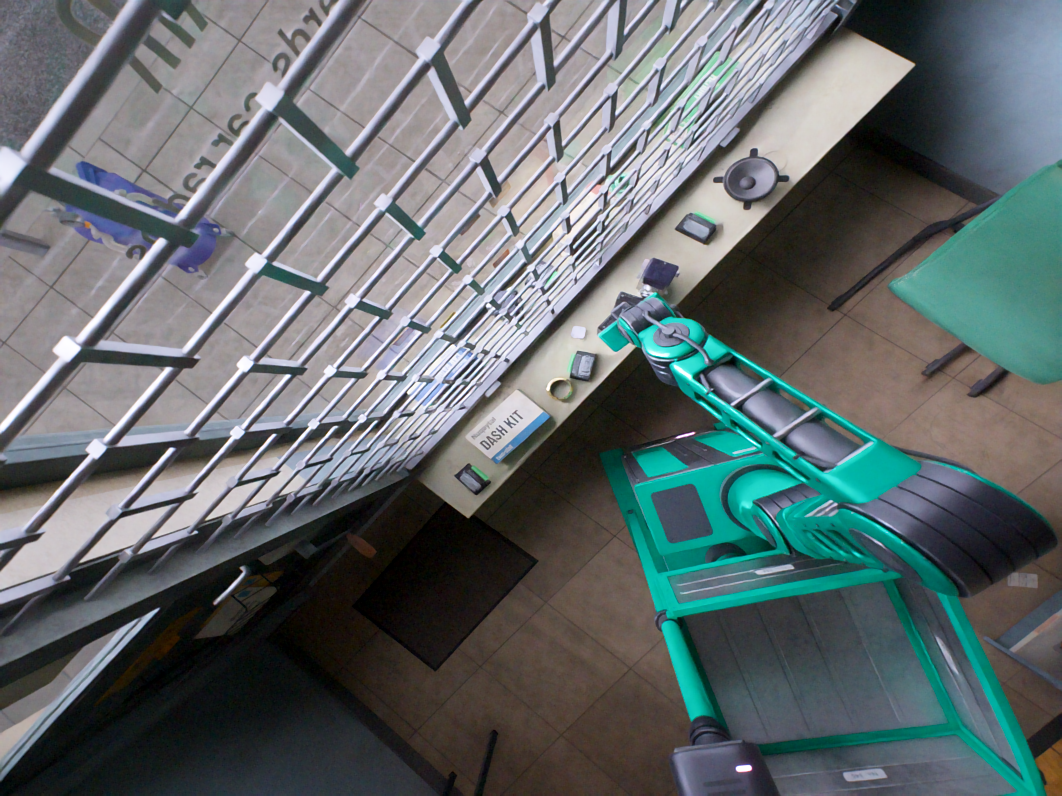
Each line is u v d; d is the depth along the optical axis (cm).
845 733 92.7
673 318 58.1
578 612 184.6
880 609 91.5
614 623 182.5
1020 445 161.8
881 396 167.6
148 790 137.1
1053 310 117.3
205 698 165.2
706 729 55.4
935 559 35.3
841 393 169.5
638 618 181.1
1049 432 160.7
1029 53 119.1
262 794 152.1
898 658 91.2
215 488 70.0
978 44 123.8
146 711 132.5
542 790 187.4
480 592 189.9
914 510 37.0
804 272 171.0
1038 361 120.3
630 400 180.7
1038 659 153.3
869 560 49.0
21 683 72.8
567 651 185.3
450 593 191.8
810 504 66.3
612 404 181.8
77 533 51.2
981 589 35.8
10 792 102.6
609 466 167.4
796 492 79.9
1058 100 124.3
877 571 77.8
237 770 153.4
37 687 78.2
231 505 68.8
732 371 52.2
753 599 80.0
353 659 199.2
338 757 175.0
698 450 125.6
